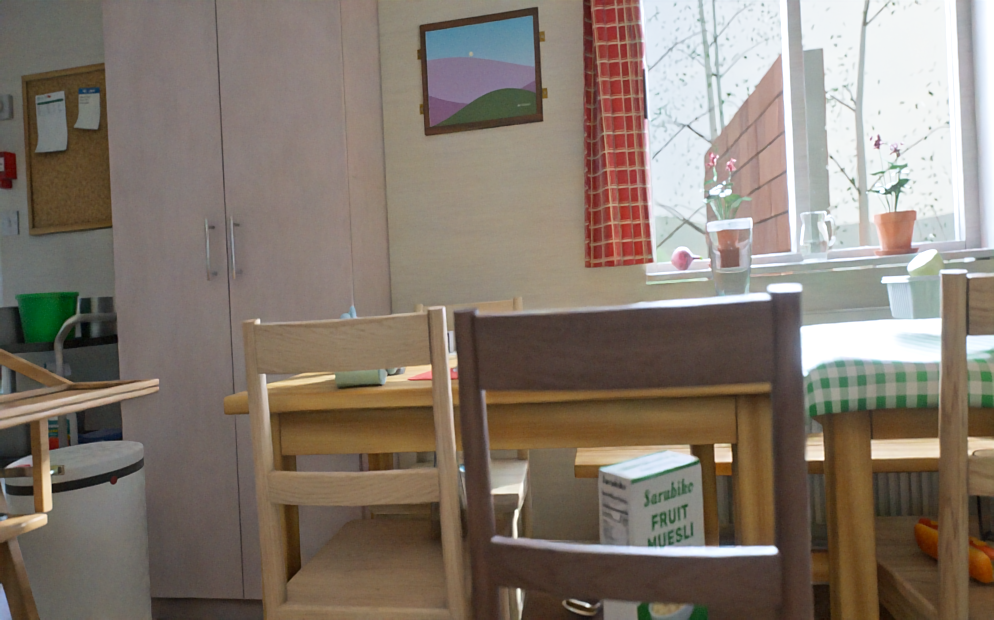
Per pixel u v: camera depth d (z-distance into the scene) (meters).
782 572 0.609
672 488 0.834
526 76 2.239
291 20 2.006
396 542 1.309
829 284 2.078
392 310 2.352
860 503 1.027
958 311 0.842
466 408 0.681
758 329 0.591
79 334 2.599
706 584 0.620
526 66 2.238
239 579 2.062
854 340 1.351
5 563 1.269
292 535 1.240
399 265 2.345
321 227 1.996
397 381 1.233
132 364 2.125
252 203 2.038
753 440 1.056
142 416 2.120
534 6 2.243
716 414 1.065
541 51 2.240
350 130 2.027
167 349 2.100
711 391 1.029
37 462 1.254
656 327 0.607
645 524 0.807
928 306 1.325
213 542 2.078
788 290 0.580
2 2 2.648
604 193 2.078
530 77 2.236
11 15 2.641
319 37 1.989
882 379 0.969
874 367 0.977
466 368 0.677
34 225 2.618
